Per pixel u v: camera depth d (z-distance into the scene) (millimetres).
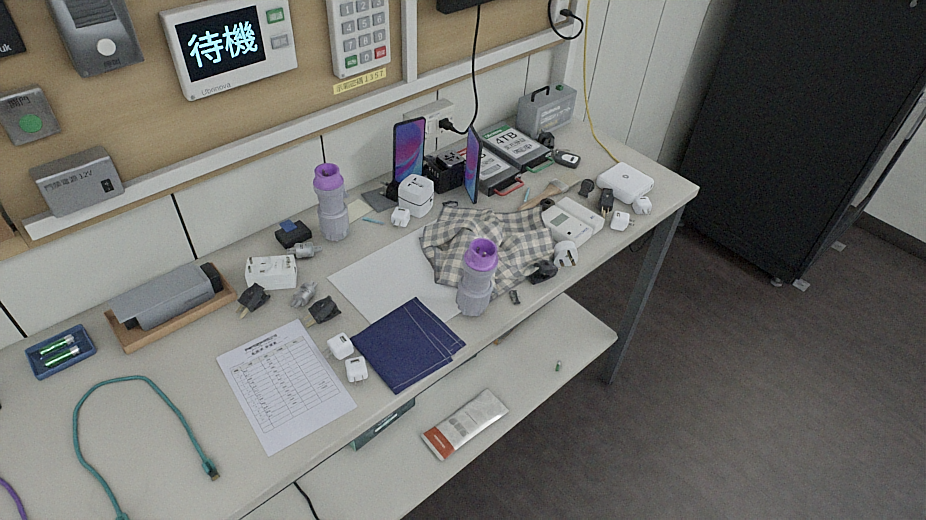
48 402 886
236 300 1052
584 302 2183
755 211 2193
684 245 2440
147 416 878
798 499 1665
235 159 1009
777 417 1860
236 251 1142
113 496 783
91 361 943
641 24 1749
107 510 775
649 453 1752
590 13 1546
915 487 1705
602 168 1403
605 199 1258
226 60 892
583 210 1240
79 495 787
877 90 1708
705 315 2163
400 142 1228
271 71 955
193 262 1115
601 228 1236
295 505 1358
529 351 1714
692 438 1794
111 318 1005
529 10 1332
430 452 1471
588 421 1823
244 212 1145
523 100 1434
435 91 1317
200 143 967
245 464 832
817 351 2063
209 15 837
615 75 1812
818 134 1894
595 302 2185
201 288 1013
